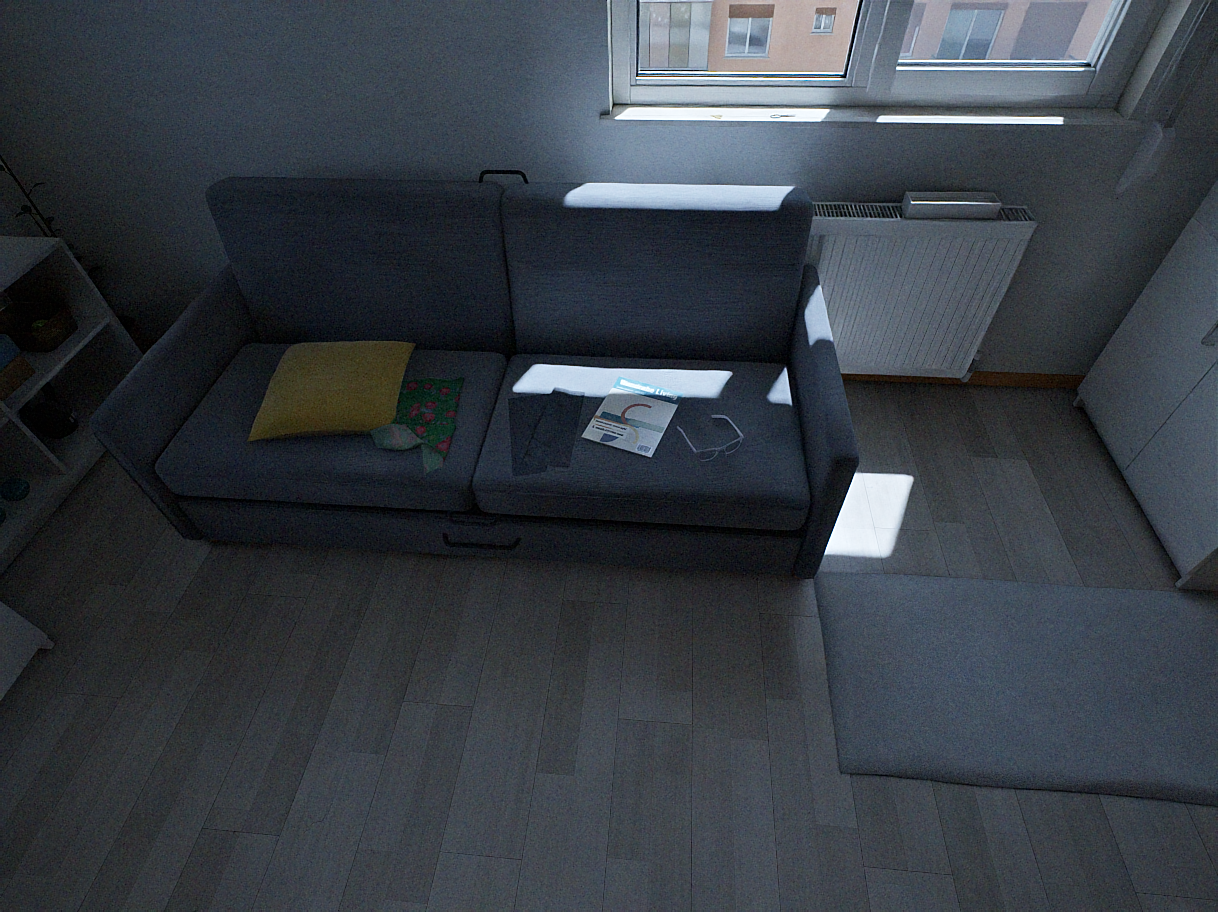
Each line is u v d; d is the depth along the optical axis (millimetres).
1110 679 1739
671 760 1630
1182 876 1442
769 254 1865
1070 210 2027
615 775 1609
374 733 1691
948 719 1678
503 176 2107
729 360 2087
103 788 1615
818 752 1635
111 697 1772
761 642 1839
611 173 2069
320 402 1765
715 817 1541
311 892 1458
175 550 2097
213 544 2110
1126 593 1912
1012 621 1859
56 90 2031
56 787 1619
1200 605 1880
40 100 2058
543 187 1880
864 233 1994
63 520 2191
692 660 1807
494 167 2088
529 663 1811
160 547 2107
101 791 1611
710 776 1603
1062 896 1422
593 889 1450
